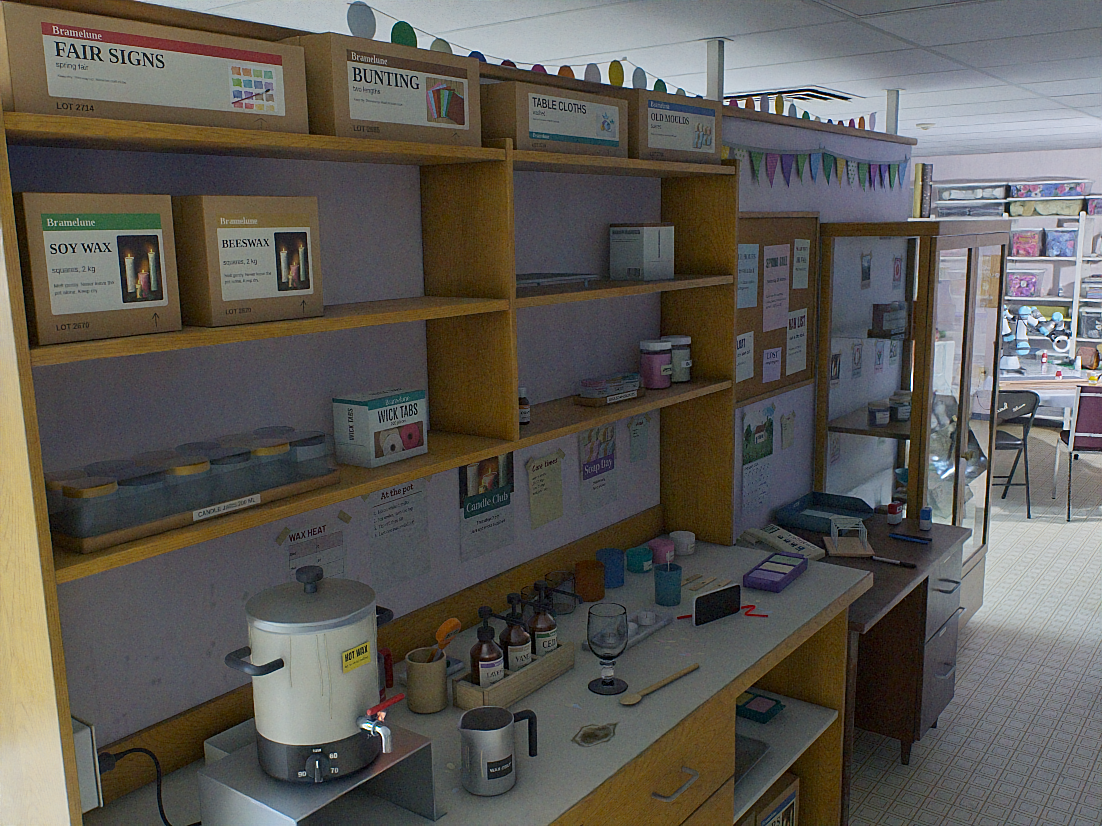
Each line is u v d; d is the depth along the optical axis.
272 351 1.806
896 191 4.317
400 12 2.616
